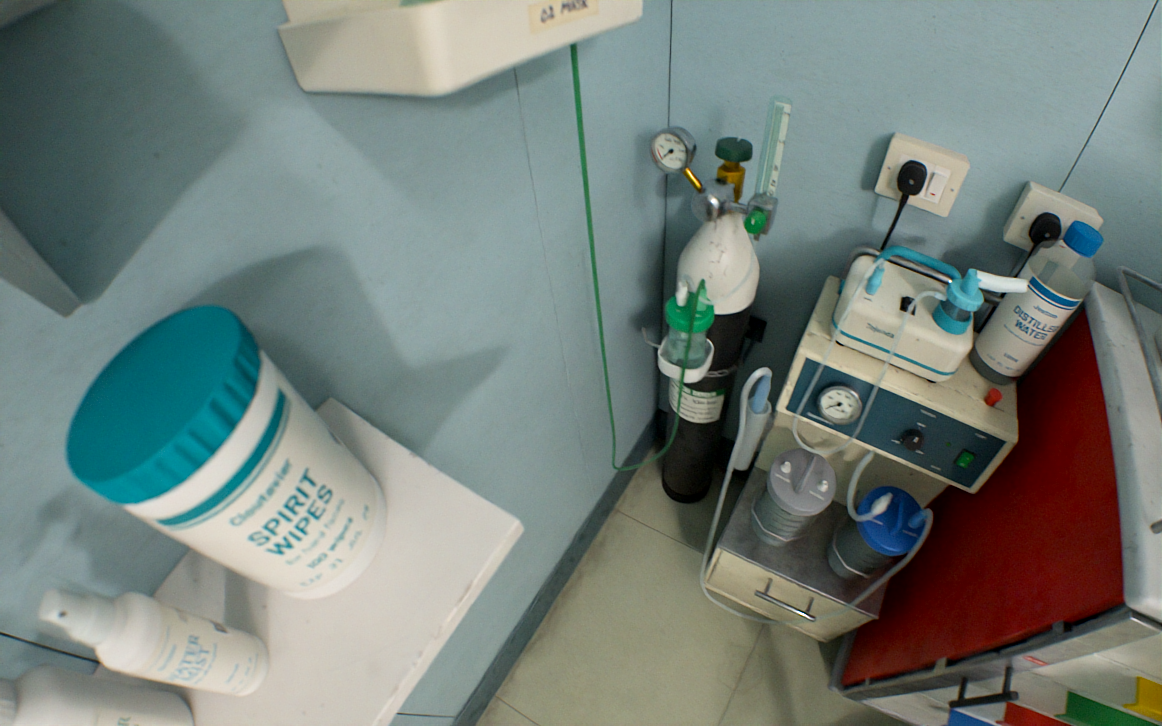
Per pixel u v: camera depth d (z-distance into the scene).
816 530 0.887
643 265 0.880
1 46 0.093
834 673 0.934
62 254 0.155
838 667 0.938
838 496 0.908
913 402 0.592
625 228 0.753
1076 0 0.332
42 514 0.173
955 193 0.548
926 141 0.549
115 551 0.222
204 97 0.192
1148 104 0.355
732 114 0.666
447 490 0.314
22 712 0.110
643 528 1.311
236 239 0.248
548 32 0.229
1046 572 0.433
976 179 0.546
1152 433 0.357
